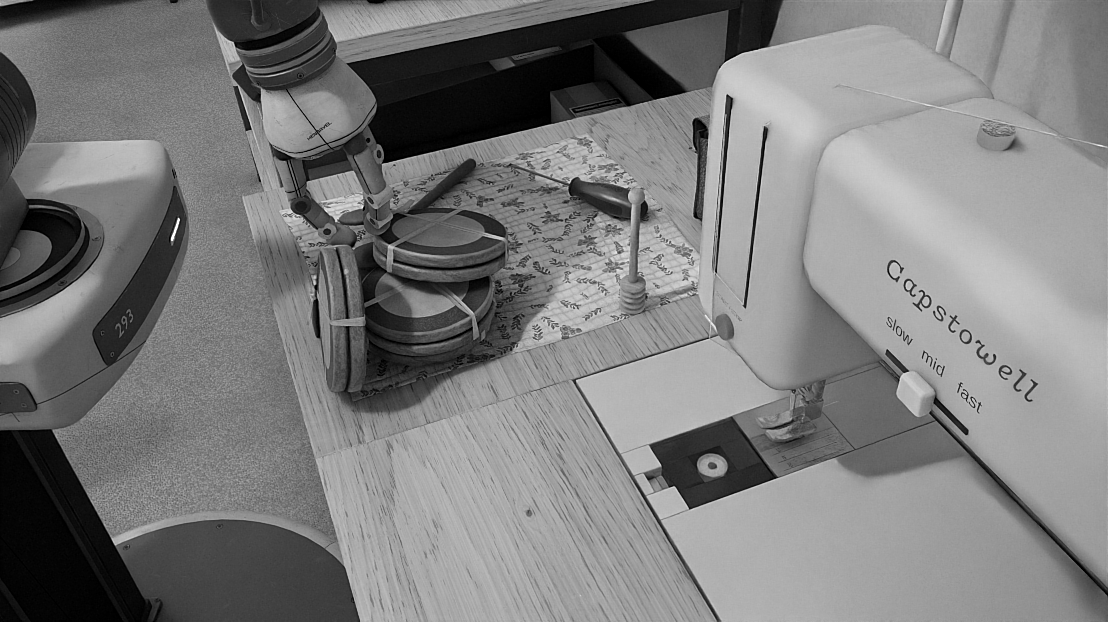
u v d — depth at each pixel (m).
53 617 0.949
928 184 0.409
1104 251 0.369
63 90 2.758
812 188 0.466
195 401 1.776
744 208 0.518
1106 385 0.328
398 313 0.704
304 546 1.225
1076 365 0.338
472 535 0.607
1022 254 0.370
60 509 0.965
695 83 1.338
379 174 0.658
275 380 1.810
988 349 0.374
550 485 0.635
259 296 2.004
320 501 1.587
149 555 1.224
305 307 0.785
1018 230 0.381
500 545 0.600
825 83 0.480
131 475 1.645
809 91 0.474
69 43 3.002
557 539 0.602
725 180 0.529
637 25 1.053
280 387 1.795
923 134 0.439
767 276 0.515
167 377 1.828
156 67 2.848
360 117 0.636
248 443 1.691
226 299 2.001
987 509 0.607
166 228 0.765
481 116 1.471
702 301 0.602
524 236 0.848
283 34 0.591
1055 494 0.361
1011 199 0.397
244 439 1.699
